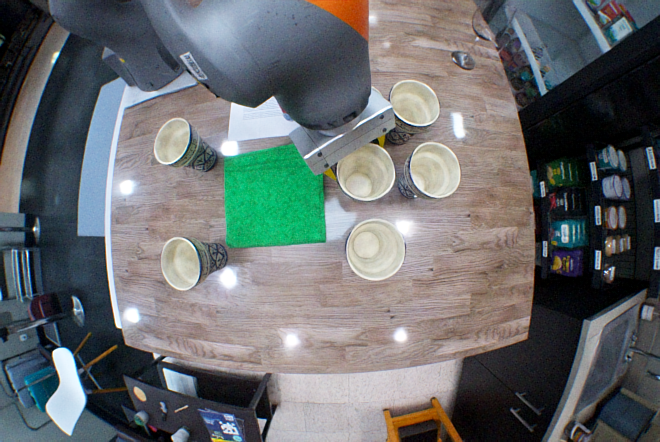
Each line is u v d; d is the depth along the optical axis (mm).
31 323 699
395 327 464
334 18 121
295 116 222
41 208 1328
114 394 1266
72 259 1313
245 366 460
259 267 468
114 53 330
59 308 1266
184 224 470
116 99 1359
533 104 568
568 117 516
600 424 314
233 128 478
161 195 473
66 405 646
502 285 468
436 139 479
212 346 461
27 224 1228
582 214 730
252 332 463
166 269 342
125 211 471
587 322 416
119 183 474
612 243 502
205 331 462
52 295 1230
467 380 1110
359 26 143
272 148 468
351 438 1279
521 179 477
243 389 1155
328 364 461
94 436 840
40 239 1315
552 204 820
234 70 123
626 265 556
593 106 401
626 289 508
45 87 1394
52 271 1304
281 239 447
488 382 904
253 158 468
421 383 1298
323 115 211
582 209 729
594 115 443
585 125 525
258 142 477
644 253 451
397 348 463
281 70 142
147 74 412
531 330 692
